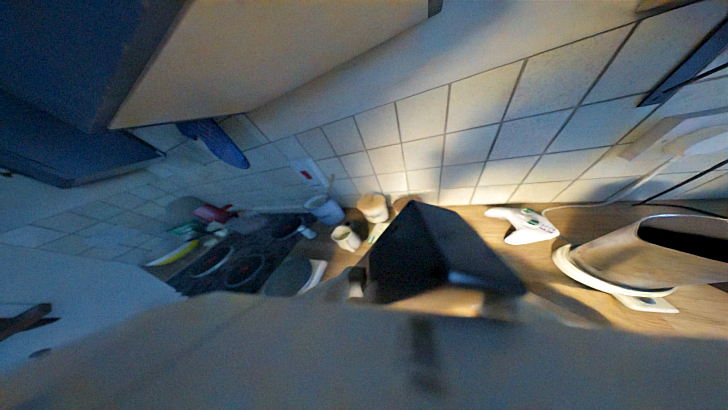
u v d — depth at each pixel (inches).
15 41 4.44
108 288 29.20
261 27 4.71
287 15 4.58
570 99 9.20
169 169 23.33
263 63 6.86
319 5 4.61
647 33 6.84
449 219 2.94
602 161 11.73
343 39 7.12
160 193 34.71
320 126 14.65
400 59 9.51
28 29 4.07
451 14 7.69
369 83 10.94
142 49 4.12
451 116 11.36
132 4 3.16
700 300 8.41
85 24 3.67
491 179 15.41
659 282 7.61
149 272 28.40
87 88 5.38
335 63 9.82
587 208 14.71
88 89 5.41
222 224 36.03
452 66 9.27
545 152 12.11
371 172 18.37
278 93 12.14
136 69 4.75
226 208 33.30
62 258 25.52
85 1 3.29
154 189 33.94
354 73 10.63
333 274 16.59
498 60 8.66
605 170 12.25
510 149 12.49
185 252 28.29
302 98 12.88
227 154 17.82
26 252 23.22
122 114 7.16
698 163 10.53
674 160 9.49
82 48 4.19
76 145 18.94
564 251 11.18
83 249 26.93
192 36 4.20
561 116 9.98
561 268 11.01
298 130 15.76
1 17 3.95
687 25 6.48
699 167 10.71
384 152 15.49
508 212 14.87
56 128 17.92
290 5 4.27
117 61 4.29
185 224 32.66
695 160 10.42
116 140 21.38
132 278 31.58
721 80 7.48
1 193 21.86
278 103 13.73
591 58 7.76
